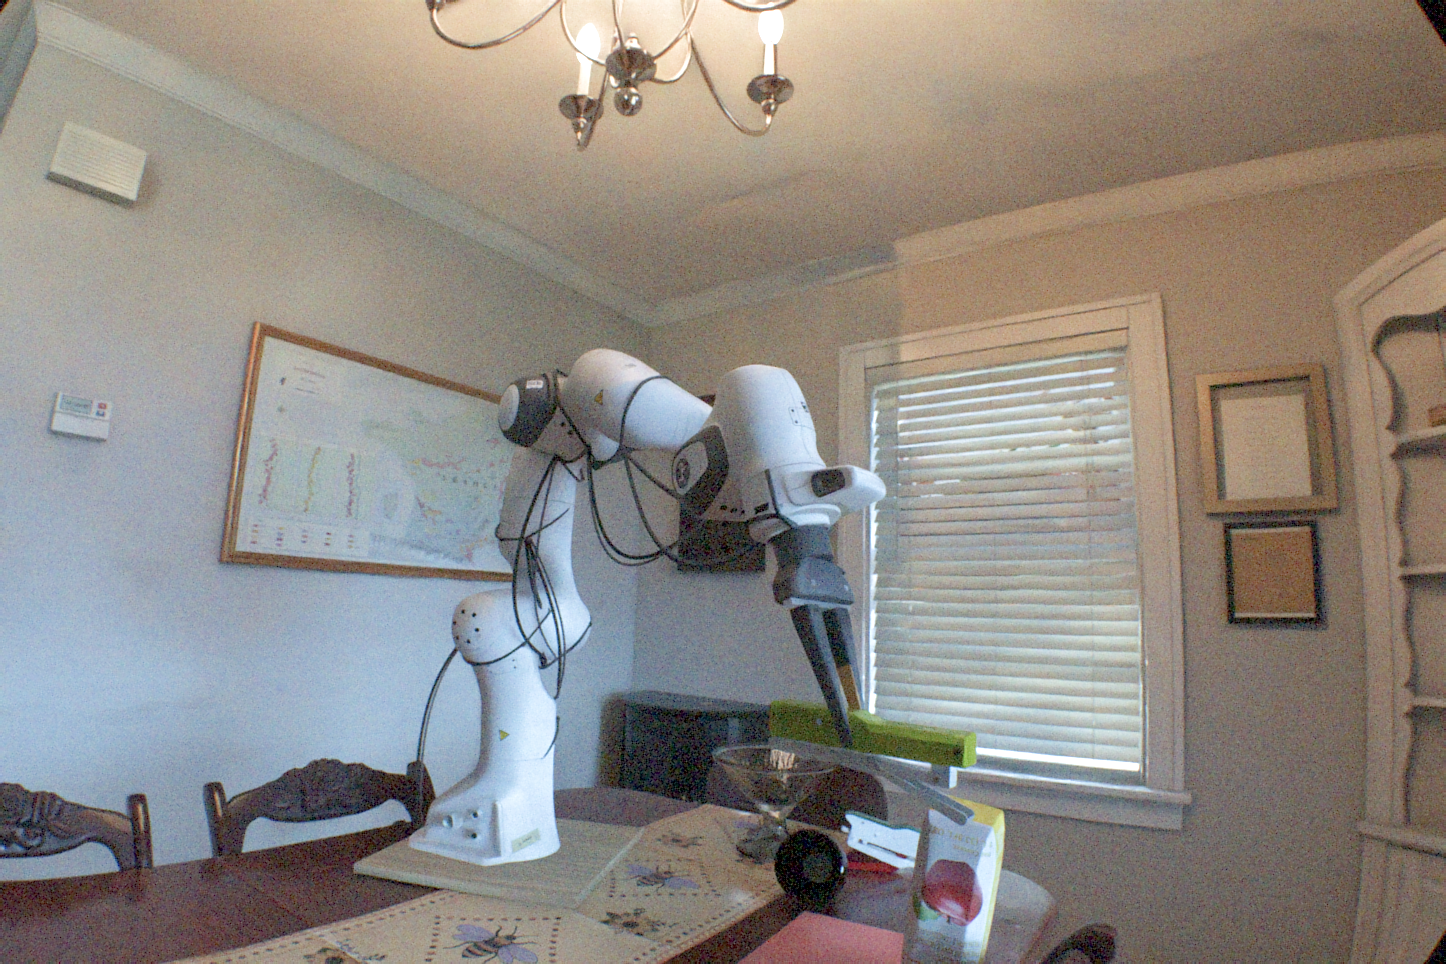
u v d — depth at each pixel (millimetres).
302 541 1927
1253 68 1549
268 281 1897
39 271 1445
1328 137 1746
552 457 1099
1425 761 1519
